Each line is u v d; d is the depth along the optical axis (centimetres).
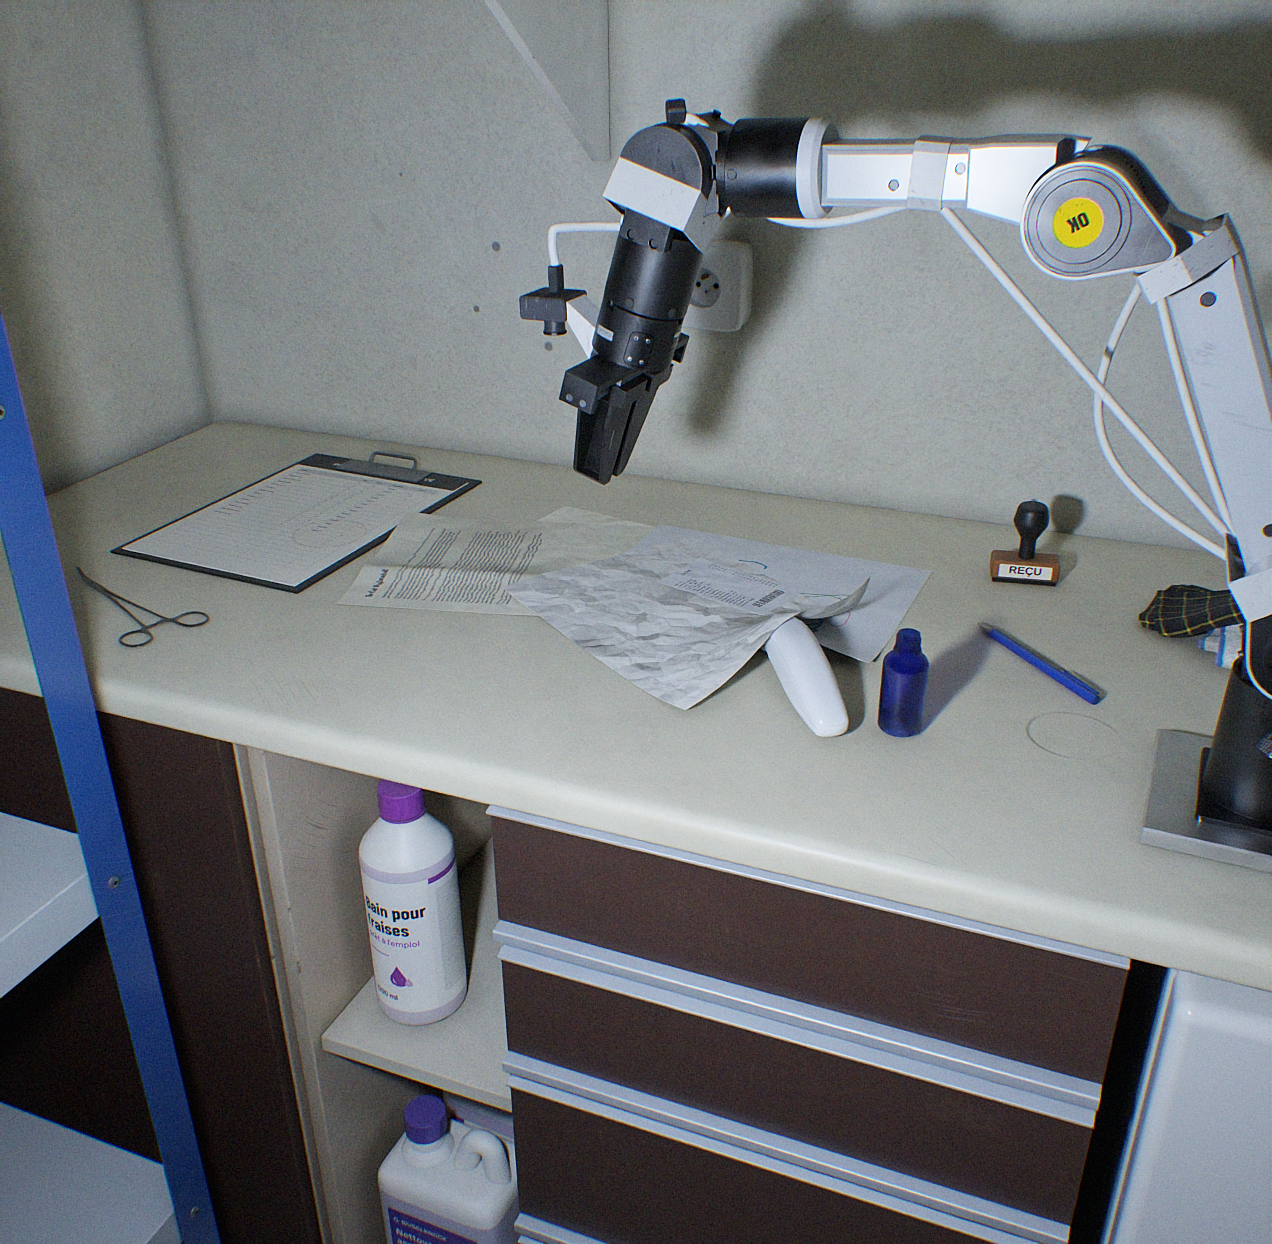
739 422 134.8
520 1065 105.8
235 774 107.0
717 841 83.3
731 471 137.7
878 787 86.5
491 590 114.9
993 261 78.5
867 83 115.7
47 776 114.9
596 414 90.0
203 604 113.0
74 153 135.5
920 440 128.2
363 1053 119.8
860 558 121.0
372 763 92.4
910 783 86.9
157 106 145.2
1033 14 108.4
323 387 153.5
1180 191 109.9
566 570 118.0
